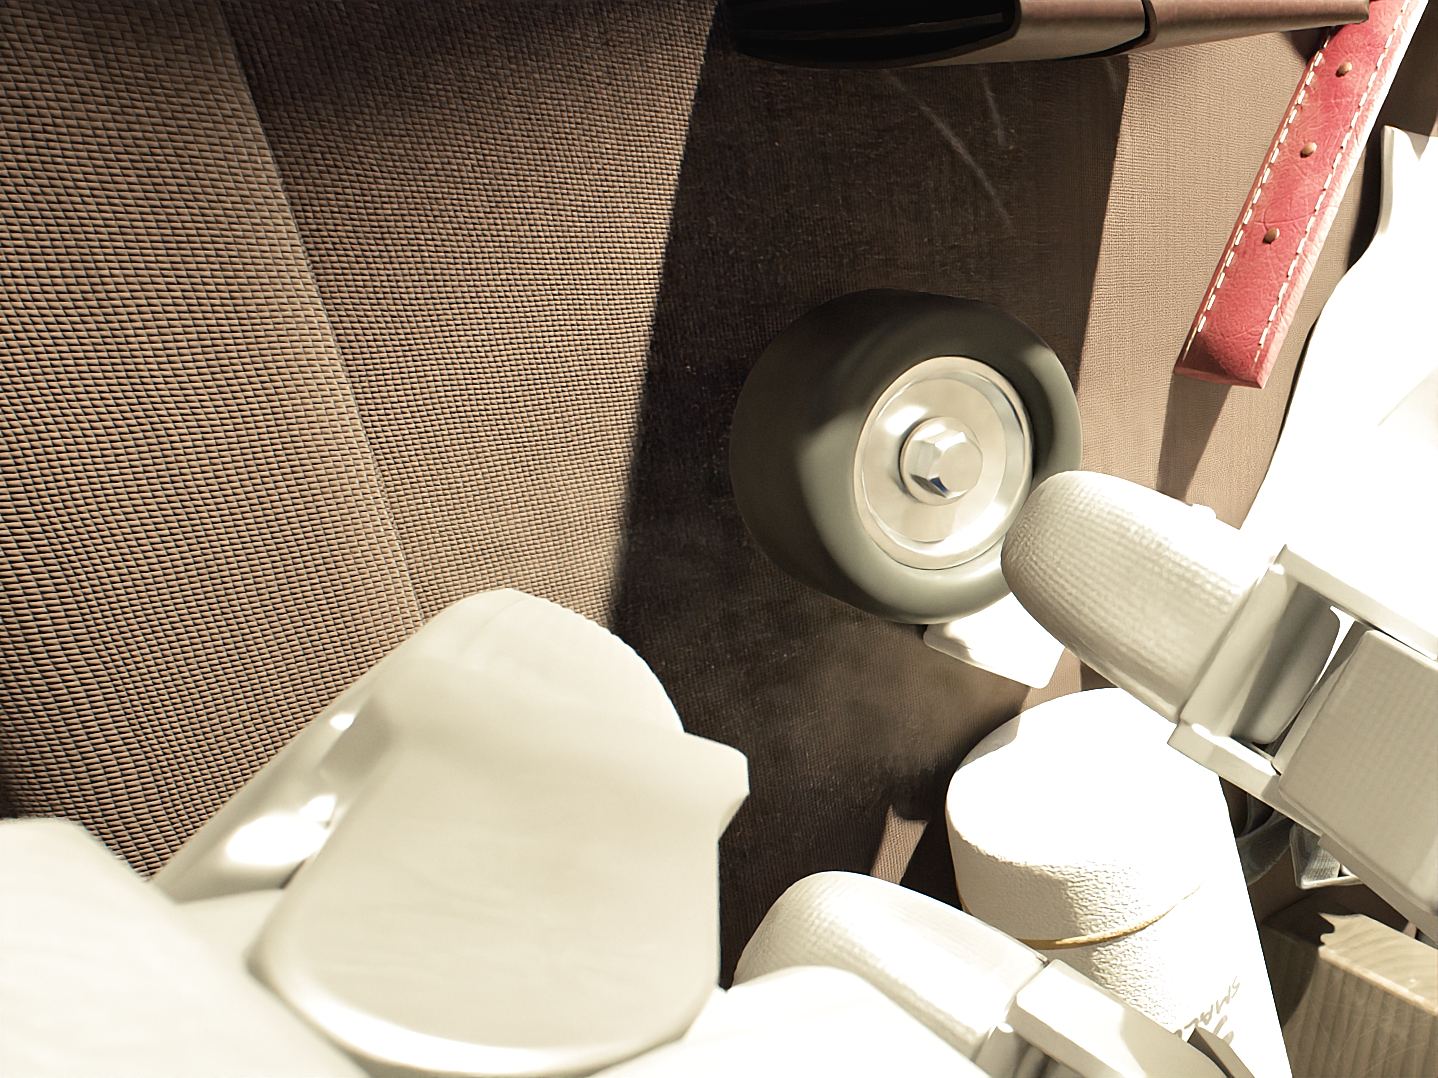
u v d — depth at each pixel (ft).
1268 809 1.246
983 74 0.666
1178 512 0.360
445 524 0.472
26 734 0.382
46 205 0.351
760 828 0.651
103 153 0.358
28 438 0.360
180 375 0.383
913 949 0.342
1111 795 0.715
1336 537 1.062
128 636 0.389
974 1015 0.330
